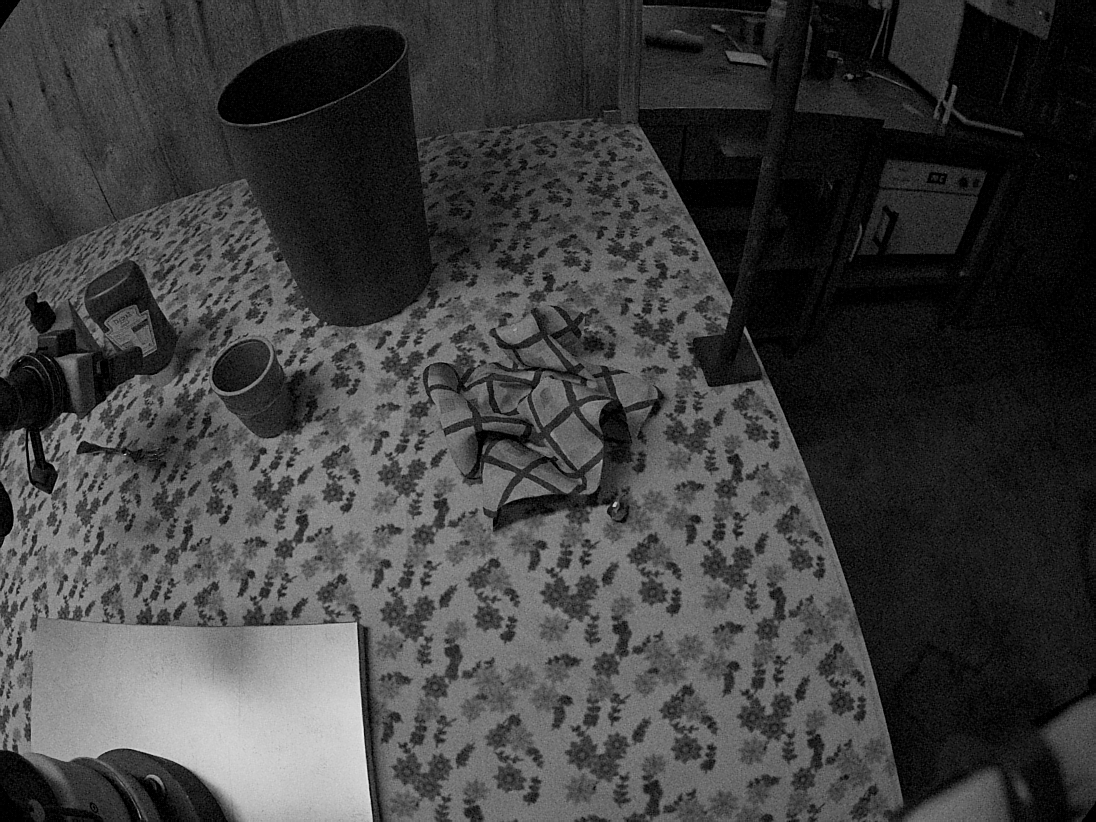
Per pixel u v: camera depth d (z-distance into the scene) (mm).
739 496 538
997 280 1615
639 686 441
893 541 1399
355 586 497
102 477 564
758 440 573
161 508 541
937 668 1176
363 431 594
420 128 929
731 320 575
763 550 505
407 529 530
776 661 444
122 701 397
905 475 1513
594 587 494
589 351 646
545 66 872
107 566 497
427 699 438
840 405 1666
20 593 464
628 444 576
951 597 1283
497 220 789
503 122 948
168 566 502
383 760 405
